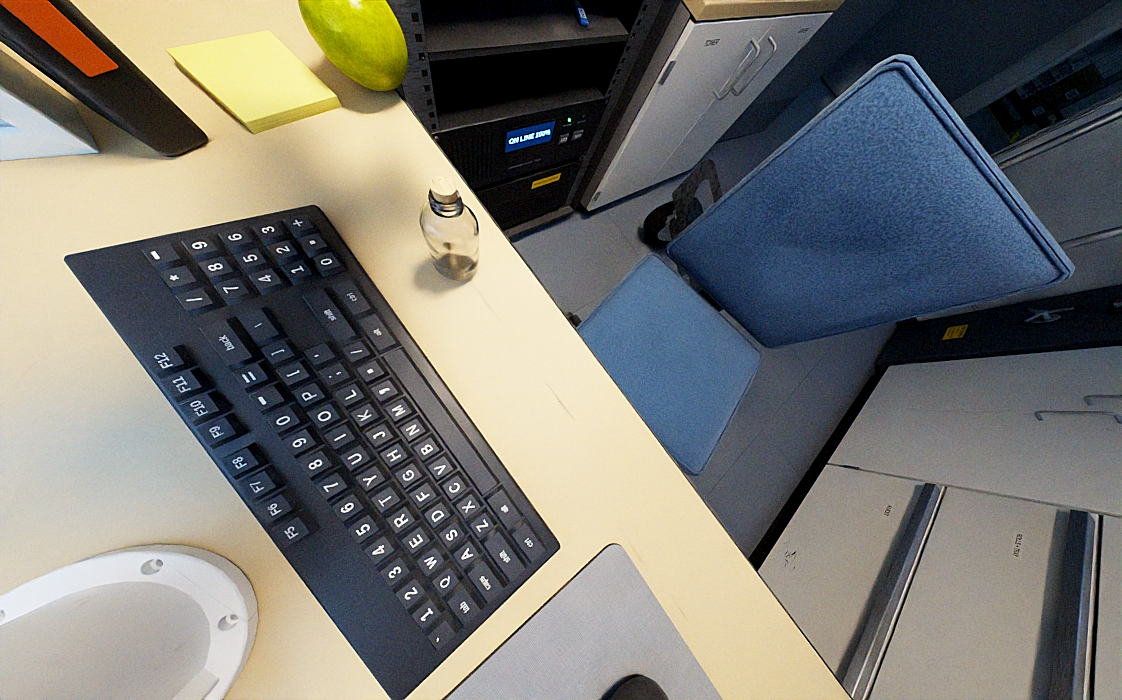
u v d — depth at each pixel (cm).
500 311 26.1
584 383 27.4
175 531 16.8
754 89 99.3
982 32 174.2
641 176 111.7
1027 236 37.0
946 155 35.5
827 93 227.7
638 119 76.6
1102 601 59.5
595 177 99.7
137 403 17.3
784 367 144.5
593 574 23.7
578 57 73.6
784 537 107.5
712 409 65.3
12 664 10.7
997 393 110.4
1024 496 80.3
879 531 92.3
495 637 20.9
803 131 41.3
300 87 23.4
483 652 20.5
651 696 20.9
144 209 19.3
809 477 131.0
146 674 12.9
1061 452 84.2
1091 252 124.2
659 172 118.9
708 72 74.4
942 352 143.4
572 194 104.0
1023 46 168.9
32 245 17.3
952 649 64.6
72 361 16.8
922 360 148.6
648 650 23.9
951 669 62.4
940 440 106.8
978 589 70.1
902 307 50.0
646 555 25.9
